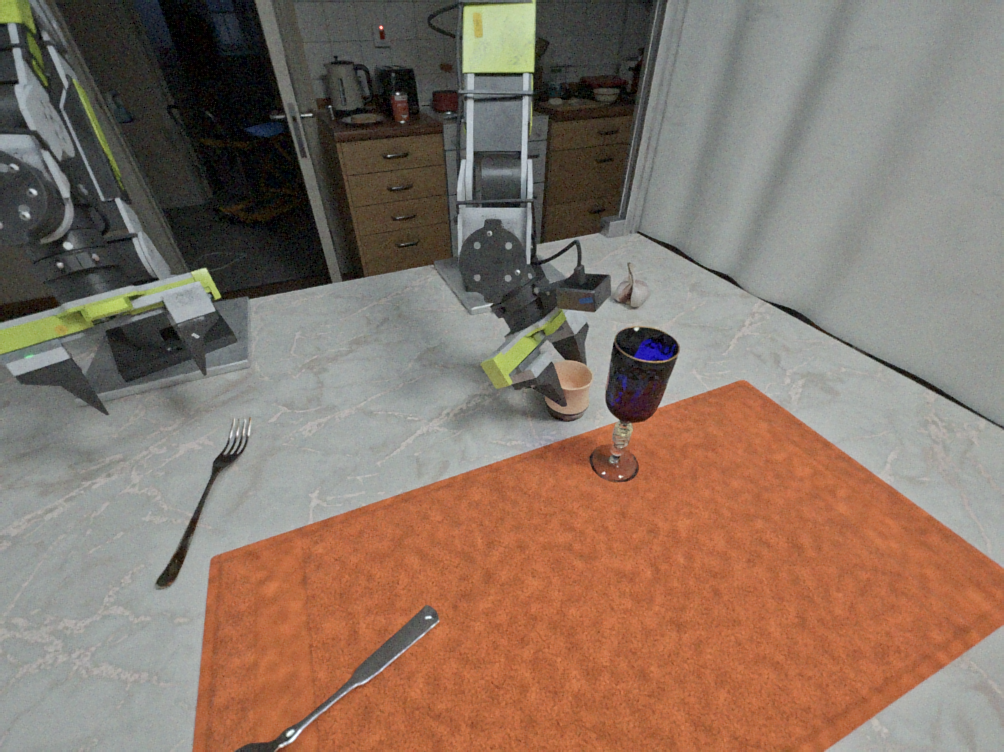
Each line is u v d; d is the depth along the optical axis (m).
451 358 0.620
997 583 0.363
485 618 0.346
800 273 0.686
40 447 0.496
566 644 0.331
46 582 0.376
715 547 0.390
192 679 0.319
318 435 0.507
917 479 0.451
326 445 0.495
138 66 3.297
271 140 3.164
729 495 0.433
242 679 0.315
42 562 0.390
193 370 0.583
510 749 0.283
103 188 0.505
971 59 0.456
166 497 0.442
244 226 3.510
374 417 0.529
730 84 0.704
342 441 0.499
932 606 0.350
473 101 0.425
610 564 0.379
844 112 0.570
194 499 0.440
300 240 3.272
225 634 0.338
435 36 2.297
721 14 0.690
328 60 2.175
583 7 2.504
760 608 0.350
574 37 2.579
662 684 0.310
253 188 4.321
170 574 0.376
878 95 0.537
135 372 0.565
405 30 2.230
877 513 0.416
